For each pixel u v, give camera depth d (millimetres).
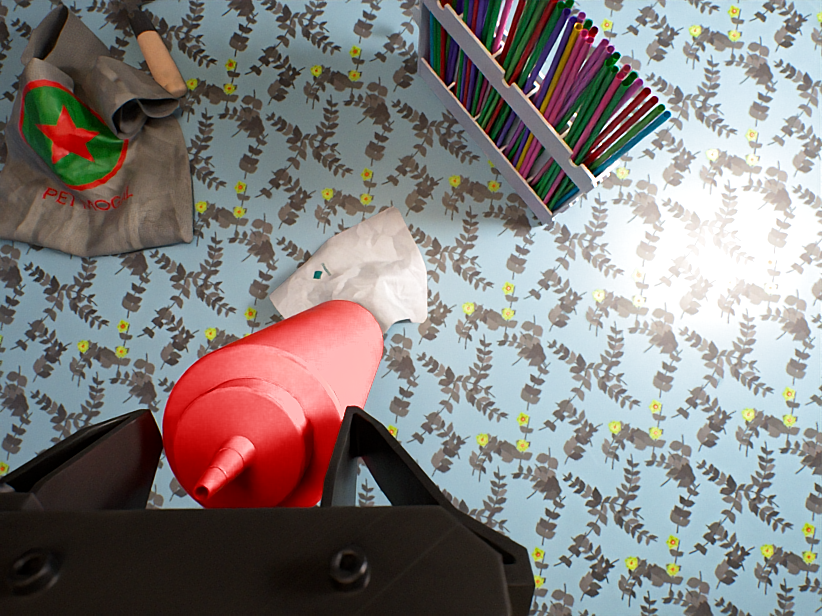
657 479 562
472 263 581
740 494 559
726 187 580
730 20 592
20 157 592
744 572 554
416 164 589
